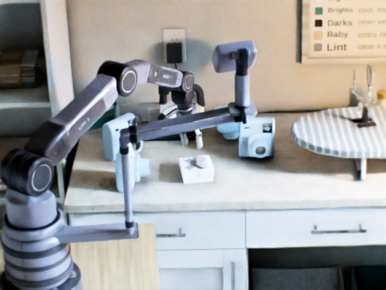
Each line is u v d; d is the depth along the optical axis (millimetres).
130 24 3094
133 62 2507
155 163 2924
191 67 3160
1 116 3222
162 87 3022
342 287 3284
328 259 3475
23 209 2240
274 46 3126
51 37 2755
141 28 3100
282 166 2886
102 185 2814
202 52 3136
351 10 3058
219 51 2166
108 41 3120
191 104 2720
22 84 2898
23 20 3068
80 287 2389
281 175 2838
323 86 3189
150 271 2486
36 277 2301
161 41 3120
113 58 3147
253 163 2907
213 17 3082
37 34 3089
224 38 3114
